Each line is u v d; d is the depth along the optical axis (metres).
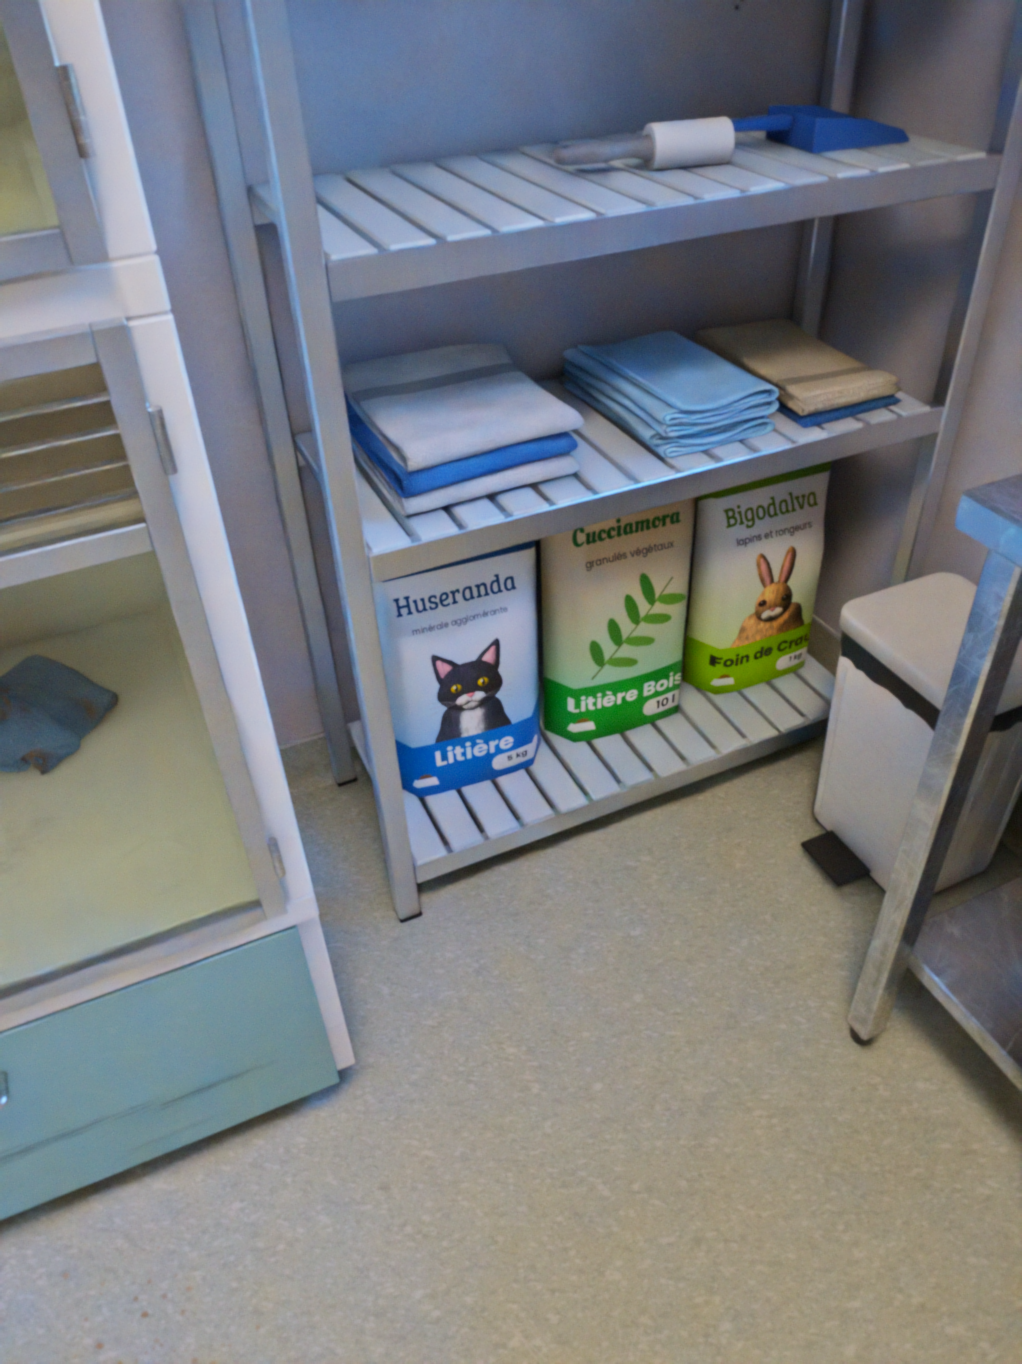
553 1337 1.141
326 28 1.206
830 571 1.952
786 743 1.777
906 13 1.413
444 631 1.497
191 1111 1.205
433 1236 1.234
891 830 1.527
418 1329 1.153
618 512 1.324
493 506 1.276
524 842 1.629
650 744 1.741
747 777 1.837
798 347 1.552
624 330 1.613
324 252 1.009
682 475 1.334
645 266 1.564
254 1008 1.145
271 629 1.655
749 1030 1.437
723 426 1.374
